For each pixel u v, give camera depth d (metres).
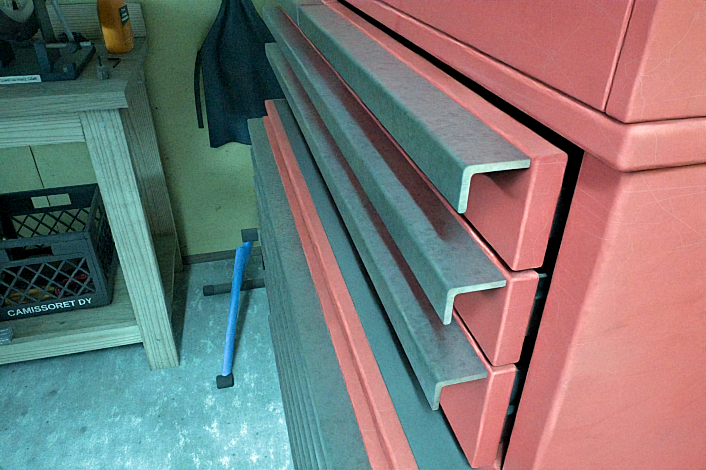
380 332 0.477
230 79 1.775
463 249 0.267
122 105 1.181
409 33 0.356
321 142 0.551
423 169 0.250
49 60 1.213
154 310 1.543
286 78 0.757
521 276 0.245
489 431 0.302
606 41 0.178
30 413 1.515
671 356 0.254
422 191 0.322
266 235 0.904
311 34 0.492
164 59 1.725
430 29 0.322
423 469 0.361
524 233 0.229
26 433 1.457
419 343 0.297
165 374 1.645
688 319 0.241
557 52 0.204
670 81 0.170
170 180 1.944
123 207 1.356
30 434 1.455
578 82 0.194
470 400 0.307
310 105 0.654
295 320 0.534
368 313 0.499
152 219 1.956
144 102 1.734
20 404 1.542
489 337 0.272
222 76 1.780
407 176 0.340
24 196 1.703
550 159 0.212
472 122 0.249
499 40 0.245
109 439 1.443
